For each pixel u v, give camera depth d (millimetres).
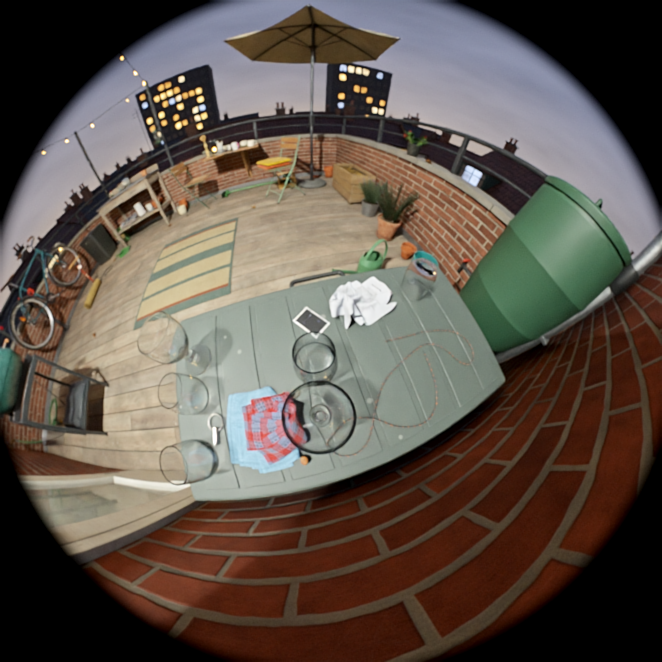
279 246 1417
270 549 130
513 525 51
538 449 117
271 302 463
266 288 1190
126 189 964
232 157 1737
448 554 65
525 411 231
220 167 1792
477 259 923
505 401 353
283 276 1248
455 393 369
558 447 87
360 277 524
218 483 247
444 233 1121
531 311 379
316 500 288
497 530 59
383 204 1231
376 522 166
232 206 1872
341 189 1900
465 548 61
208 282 1201
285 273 1263
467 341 436
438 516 128
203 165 1627
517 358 699
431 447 369
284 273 1263
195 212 1883
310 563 102
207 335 406
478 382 384
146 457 567
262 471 274
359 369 394
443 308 488
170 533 113
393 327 446
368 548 115
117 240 1644
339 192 1988
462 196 823
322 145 2026
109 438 526
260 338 413
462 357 415
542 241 266
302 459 283
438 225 1144
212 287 1178
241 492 248
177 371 355
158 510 162
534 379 327
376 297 461
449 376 389
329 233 1534
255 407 309
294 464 289
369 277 524
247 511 254
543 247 268
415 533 116
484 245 830
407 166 1132
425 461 309
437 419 340
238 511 252
